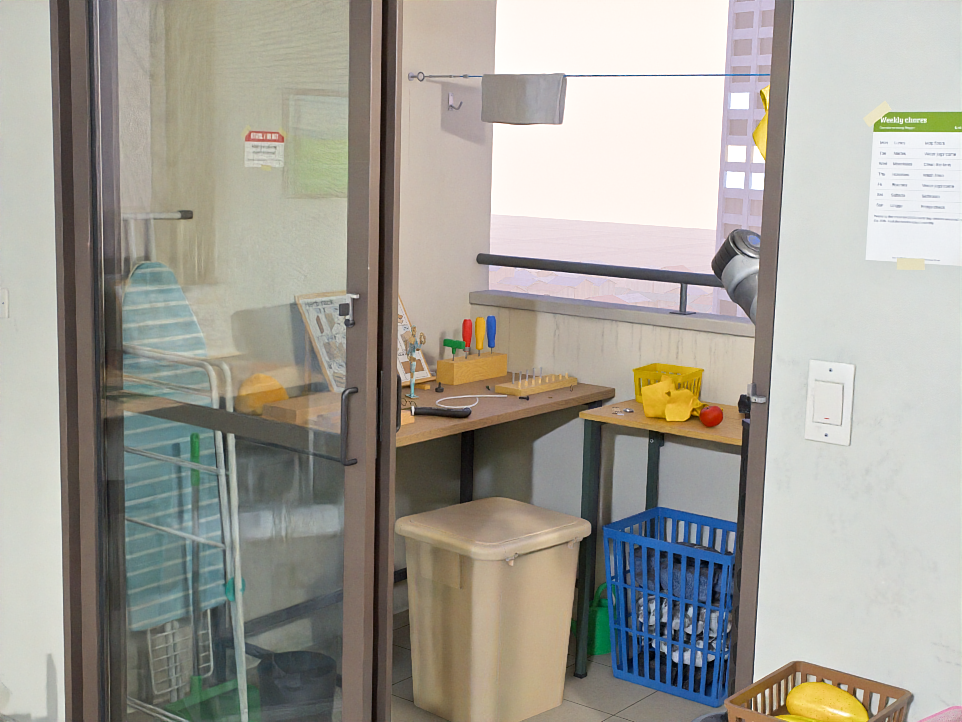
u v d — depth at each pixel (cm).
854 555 211.6
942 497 202.3
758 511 220.3
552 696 396.1
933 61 196.3
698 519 429.3
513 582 374.8
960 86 194.4
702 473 434.0
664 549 400.7
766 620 222.0
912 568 206.3
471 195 476.4
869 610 211.1
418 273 459.7
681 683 405.7
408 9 440.9
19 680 353.6
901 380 204.1
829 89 206.0
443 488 483.5
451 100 461.8
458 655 380.2
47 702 347.1
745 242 281.1
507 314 473.6
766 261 214.7
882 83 201.1
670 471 441.0
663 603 411.7
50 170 322.9
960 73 194.2
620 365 448.1
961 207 196.1
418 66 447.7
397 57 265.4
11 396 342.3
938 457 202.0
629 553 413.3
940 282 199.1
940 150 197.0
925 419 202.6
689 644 406.3
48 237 326.2
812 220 209.8
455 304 476.6
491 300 475.6
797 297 212.7
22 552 346.7
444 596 380.7
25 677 351.8
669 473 441.3
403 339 438.8
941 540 203.1
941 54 195.5
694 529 438.0
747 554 222.3
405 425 381.9
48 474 336.5
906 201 200.7
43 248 327.8
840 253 207.7
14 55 326.4
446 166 464.3
